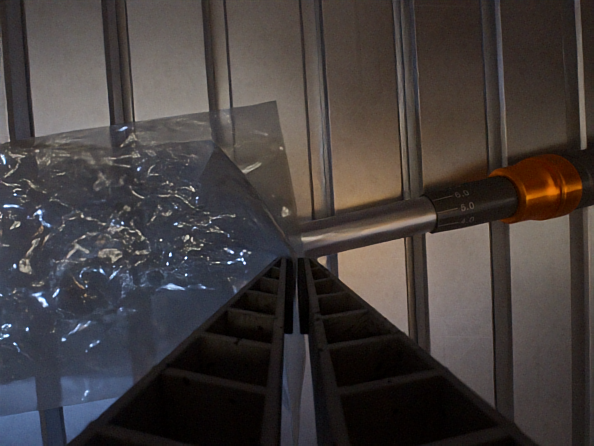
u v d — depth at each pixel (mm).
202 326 52
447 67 145
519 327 153
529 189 122
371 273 146
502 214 127
